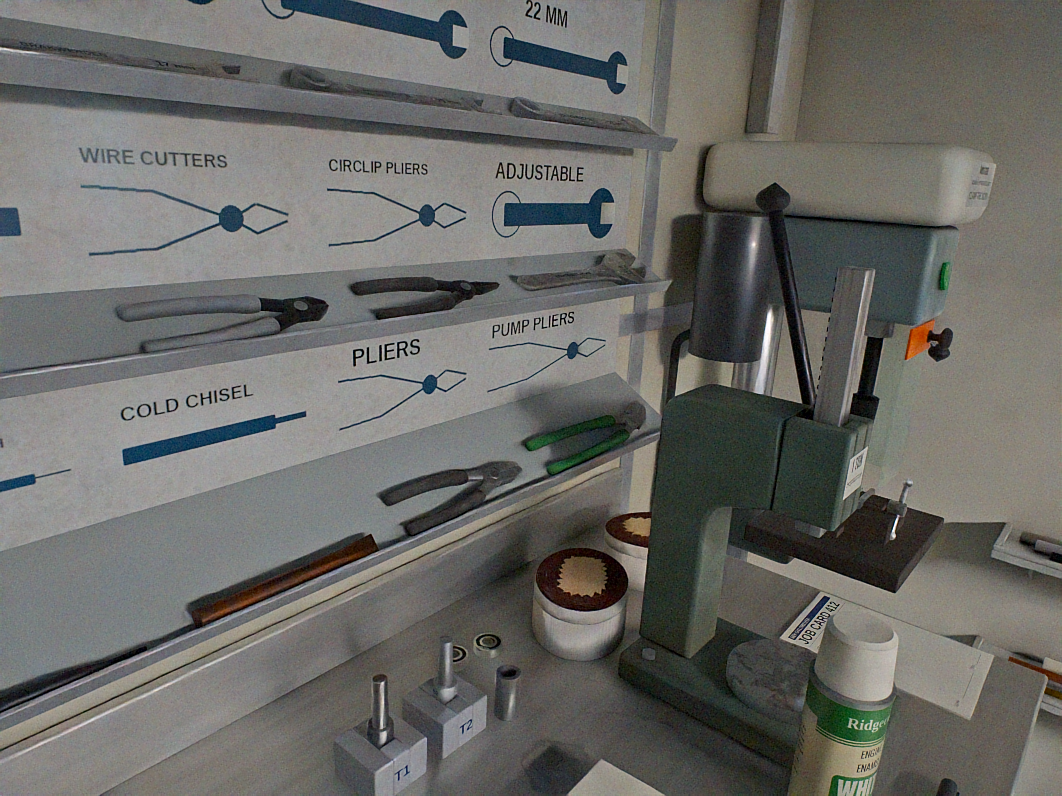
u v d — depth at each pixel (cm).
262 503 68.1
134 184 56.2
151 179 57.0
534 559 108.7
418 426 84.7
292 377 70.5
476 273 83.3
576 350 104.8
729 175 117.4
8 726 47.6
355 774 66.2
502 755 72.0
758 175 114.4
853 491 70.5
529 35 84.1
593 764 71.4
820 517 68.8
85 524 59.1
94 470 58.7
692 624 80.9
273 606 61.0
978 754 75.2
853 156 105.5
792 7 123.8
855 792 60.3
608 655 87.8
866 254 109.4
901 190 102.1
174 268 59.9
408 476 78.6
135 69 48.3
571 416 100.0
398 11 70.3
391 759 65.7
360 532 70.5
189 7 56.3
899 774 72.1
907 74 133.4
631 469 127.3
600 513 120.1
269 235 65.5
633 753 73.1
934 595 147.9
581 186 97.4
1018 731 78.7
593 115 94.1
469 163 81.5
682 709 78.5
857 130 140.4
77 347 51.0
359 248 73.0
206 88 52.2
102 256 55.6
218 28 58.3
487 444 88.1
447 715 71.1
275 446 70.8
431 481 77.8
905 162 101.2
